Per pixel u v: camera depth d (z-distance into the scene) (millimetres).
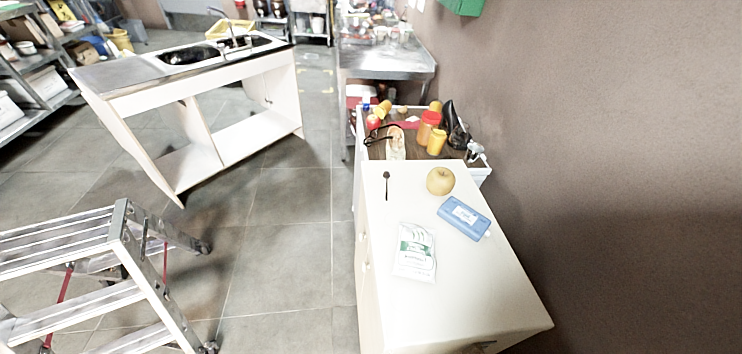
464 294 645
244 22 3240
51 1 2855
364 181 898
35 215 1702
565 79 835
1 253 789
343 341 1351
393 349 566
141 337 1047
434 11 1884
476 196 895
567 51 826
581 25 778
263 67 1831
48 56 2212
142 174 2038
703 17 522
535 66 958
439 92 1829
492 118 1225
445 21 1706
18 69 2011
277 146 2436
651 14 607
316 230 1818
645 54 620
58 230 858
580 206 795
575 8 795
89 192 1871
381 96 2806
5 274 748
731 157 490
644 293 634
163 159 1954
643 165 630
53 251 808
